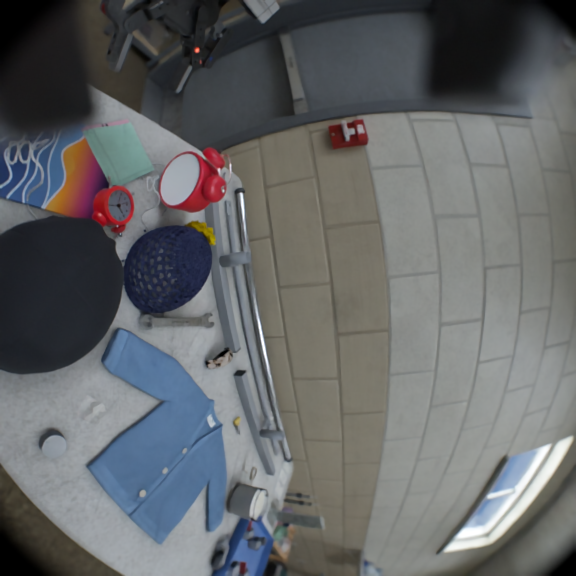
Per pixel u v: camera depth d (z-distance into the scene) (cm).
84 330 13.0
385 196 63.4
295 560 137.9
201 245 34.3
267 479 60.3
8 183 8.9
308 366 80.6
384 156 60.7
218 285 50.6
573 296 45.0
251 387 63.3
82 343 13.1
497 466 63.3
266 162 71.4
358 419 79.1
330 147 64.7
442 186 57.2
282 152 69.2
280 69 74.7
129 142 24.3
